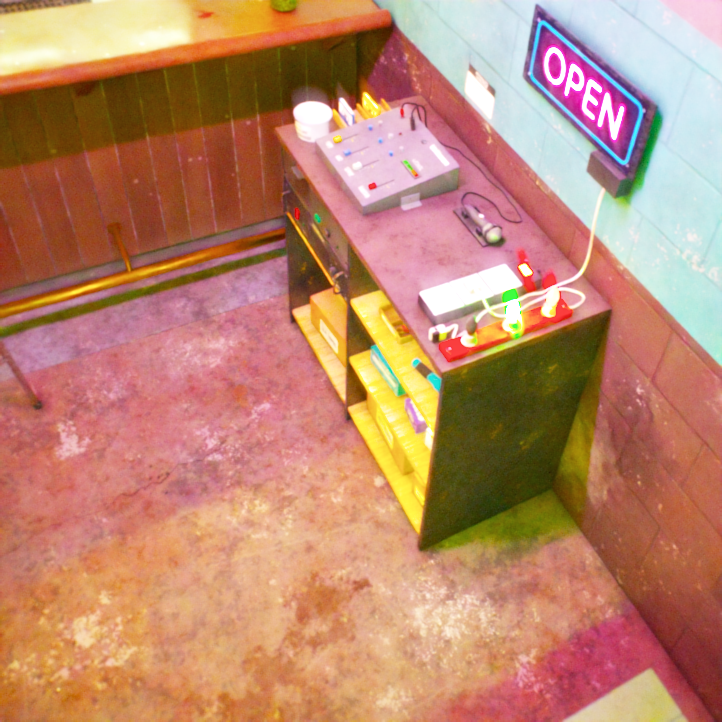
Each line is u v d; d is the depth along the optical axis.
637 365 2.259
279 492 2.811
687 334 2.042
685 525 2.286
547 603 2.637
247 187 3.397
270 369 3.159
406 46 2.895
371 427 2.928
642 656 2.555
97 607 2.506
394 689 2.422
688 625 2.421
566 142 2.243
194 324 3.275
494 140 2.565
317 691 2.400
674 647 2.522
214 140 3.175
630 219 2.102
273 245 3.619
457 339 2.122
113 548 2.631
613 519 2.610
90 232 3.176
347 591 2.602
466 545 2.743
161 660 2.420
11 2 2.745
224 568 2.617
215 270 3.485
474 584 2.656
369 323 2.535
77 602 2.511
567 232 2.364
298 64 3.138
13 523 2.660
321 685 2.411
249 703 2.364
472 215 2.441
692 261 1.950
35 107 2.764
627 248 2.147
